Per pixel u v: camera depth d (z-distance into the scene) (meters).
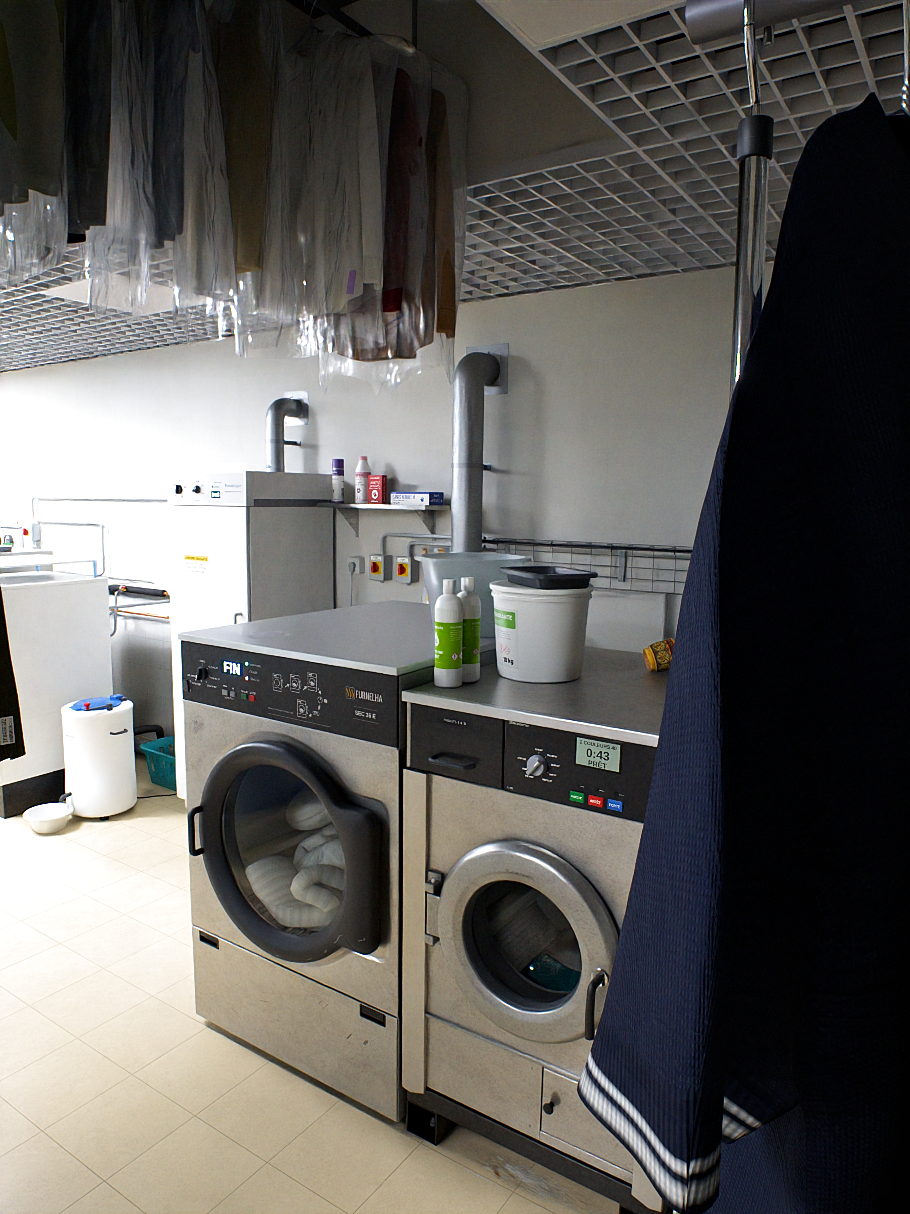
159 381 5.400
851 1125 0.251
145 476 5.578
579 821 1.908
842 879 0.252
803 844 0.271
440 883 2.142
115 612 5.634
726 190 2.565
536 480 3.931
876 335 0.254
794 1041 0.255
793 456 0.257
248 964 2.608
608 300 3.640
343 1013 2.389
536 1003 2.000
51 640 4.653
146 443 5.538
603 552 3.777
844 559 0.256
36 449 6.302
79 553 6.109
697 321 3.433
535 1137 2.068
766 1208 0.297
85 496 5.995
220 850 2.601
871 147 0.276
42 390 6.180
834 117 0.249
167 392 5.366
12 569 5.247
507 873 1.966
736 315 0.447
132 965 3.128
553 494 3.888
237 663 2.483
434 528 4.284
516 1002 2.015
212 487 4.214
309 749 2.363
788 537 0.260
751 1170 0.315
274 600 4.306
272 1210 2.039
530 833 1.986
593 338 3.698
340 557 4.668
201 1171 2.156
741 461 0.248
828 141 0.241
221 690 2.537
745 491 0.255
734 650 0.269
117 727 4.508
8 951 3.196
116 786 4.529
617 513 3.720
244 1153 2.223
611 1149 1.946
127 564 5.789
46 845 4.189
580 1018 1.895
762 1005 0.280
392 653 2.325
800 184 0.231
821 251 0.241
